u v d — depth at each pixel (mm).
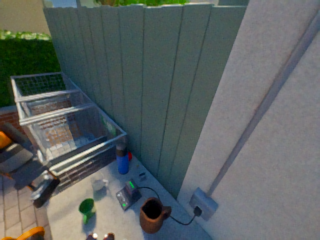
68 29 1230
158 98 635
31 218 1275
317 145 292
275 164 364
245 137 380
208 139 497
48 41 1871
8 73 1739
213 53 388
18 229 1199
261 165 391
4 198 1385
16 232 1182
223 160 481
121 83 845
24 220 1257
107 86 1019
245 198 468
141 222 635
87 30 940
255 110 354
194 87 473
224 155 470
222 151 471
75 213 716
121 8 613
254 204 451
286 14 261
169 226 715
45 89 1934
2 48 1612
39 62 1903
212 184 543
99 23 791
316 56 252
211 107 444
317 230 345
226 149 457
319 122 278
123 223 703
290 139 322
